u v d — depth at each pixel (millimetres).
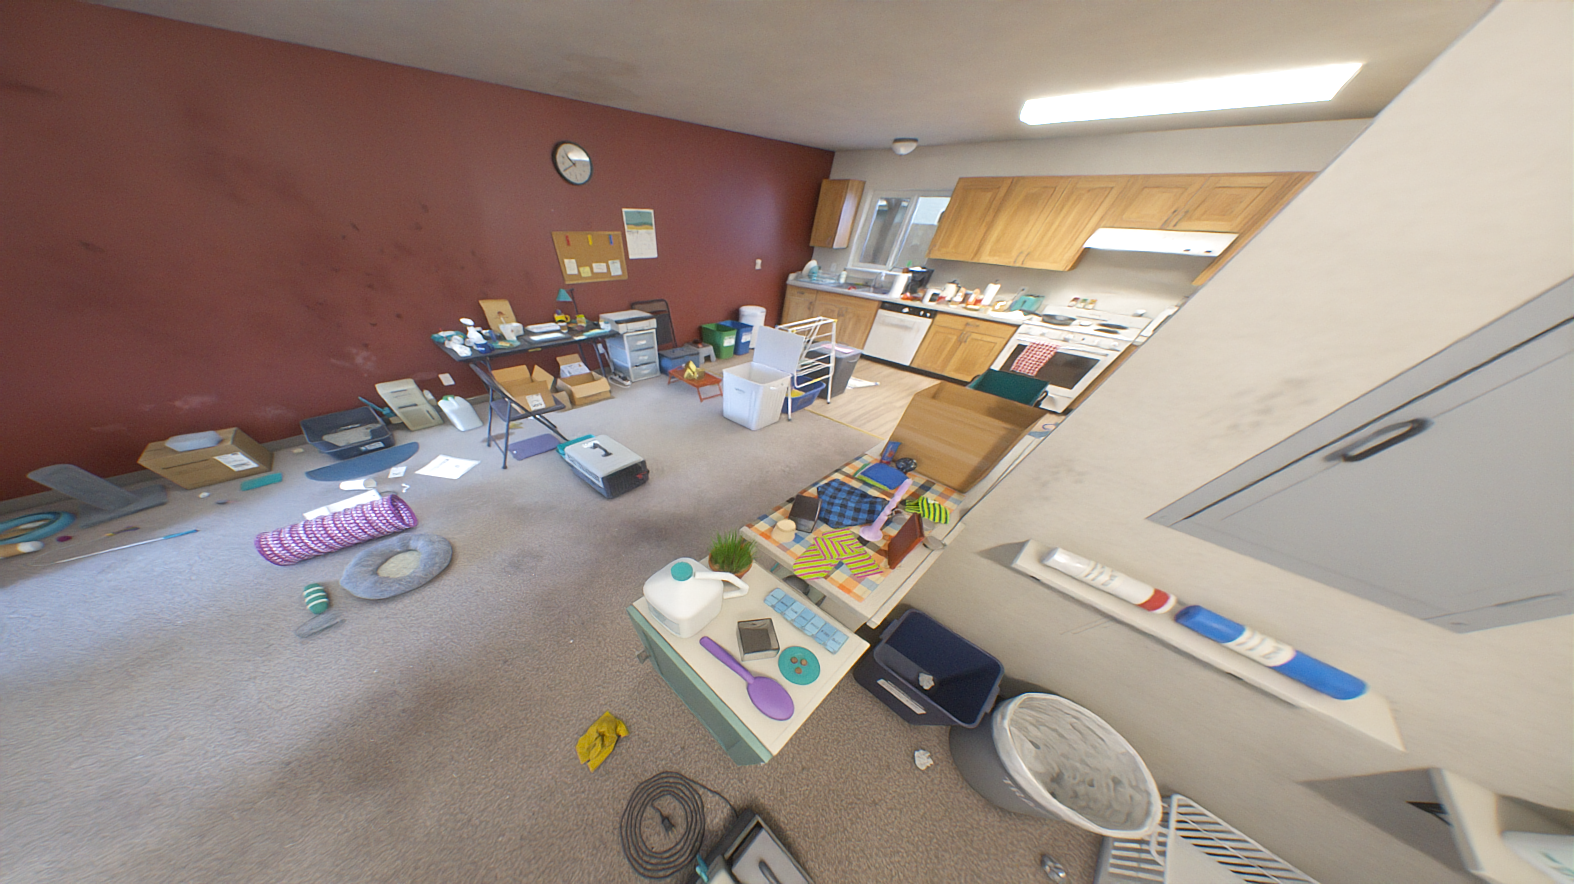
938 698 1343
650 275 3539
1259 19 1177
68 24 1386
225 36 1582
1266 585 676
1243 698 804
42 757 1150
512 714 1290
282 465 2412
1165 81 1709
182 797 1086
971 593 1176
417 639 1497
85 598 1594
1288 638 696
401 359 2692
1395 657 614
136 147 1608
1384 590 580
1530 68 347
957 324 3609
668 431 2950
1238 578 699
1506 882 534
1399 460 504
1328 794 792
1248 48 1367
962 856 1041
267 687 1333
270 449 2525
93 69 1459
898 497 851
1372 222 435
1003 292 3687
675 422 3077
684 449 2739
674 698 1350
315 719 1258
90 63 1450
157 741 1193
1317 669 632
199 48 1563
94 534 1885
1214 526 675
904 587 861
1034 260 3178
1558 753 553
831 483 1161
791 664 784
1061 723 1131
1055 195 2888
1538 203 374
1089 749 1075
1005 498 928
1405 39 1259
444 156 2204
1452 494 491
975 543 1062
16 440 1872
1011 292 3644
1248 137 2391
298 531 1707
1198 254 2521
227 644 1454
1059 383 3316
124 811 1057
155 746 1182
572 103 2421
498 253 2668
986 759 1071
